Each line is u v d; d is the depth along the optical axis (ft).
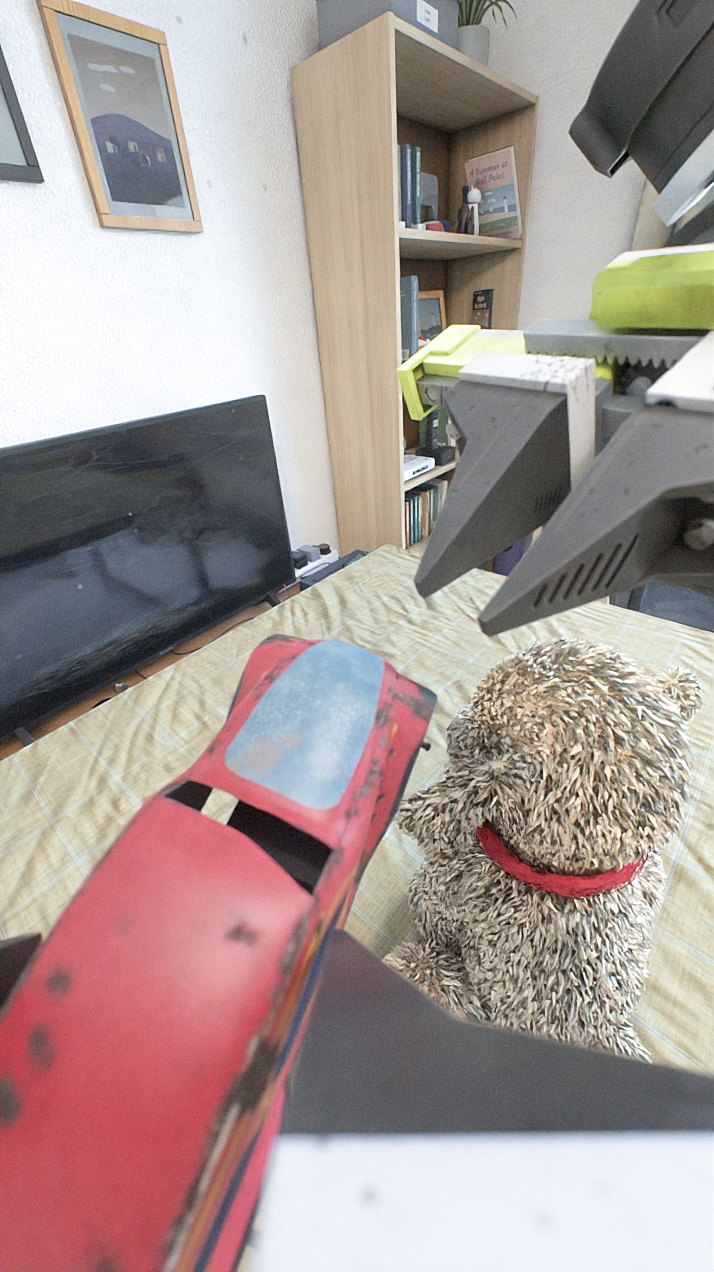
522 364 0.422
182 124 3.198
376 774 0.380
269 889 0.269
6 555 2.752
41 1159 0.200
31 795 1.711
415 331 4.698
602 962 0.841
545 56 4.469
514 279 5.319
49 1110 0.208
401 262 5.123
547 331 0.451
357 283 4.080
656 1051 0.991
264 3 3.395
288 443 4.840
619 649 2.137
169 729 1.943
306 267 4.350
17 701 3.052
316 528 5.549
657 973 1.106
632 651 2.117
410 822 0.813
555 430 0.396
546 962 0.824
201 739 1.879
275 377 4.474
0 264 2.787
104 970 0.236
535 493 0.421
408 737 0.421
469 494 0.390
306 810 0.335
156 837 0.282
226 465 3.670
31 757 1.873
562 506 0.337
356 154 3.589
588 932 0.807
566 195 4.849
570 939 0.809
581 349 0.433
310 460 5.141
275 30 3.508
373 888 1.330
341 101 3.483
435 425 5.296
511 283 5.357
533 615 0.347
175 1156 0.203
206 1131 0.208
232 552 3.976
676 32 0.407
